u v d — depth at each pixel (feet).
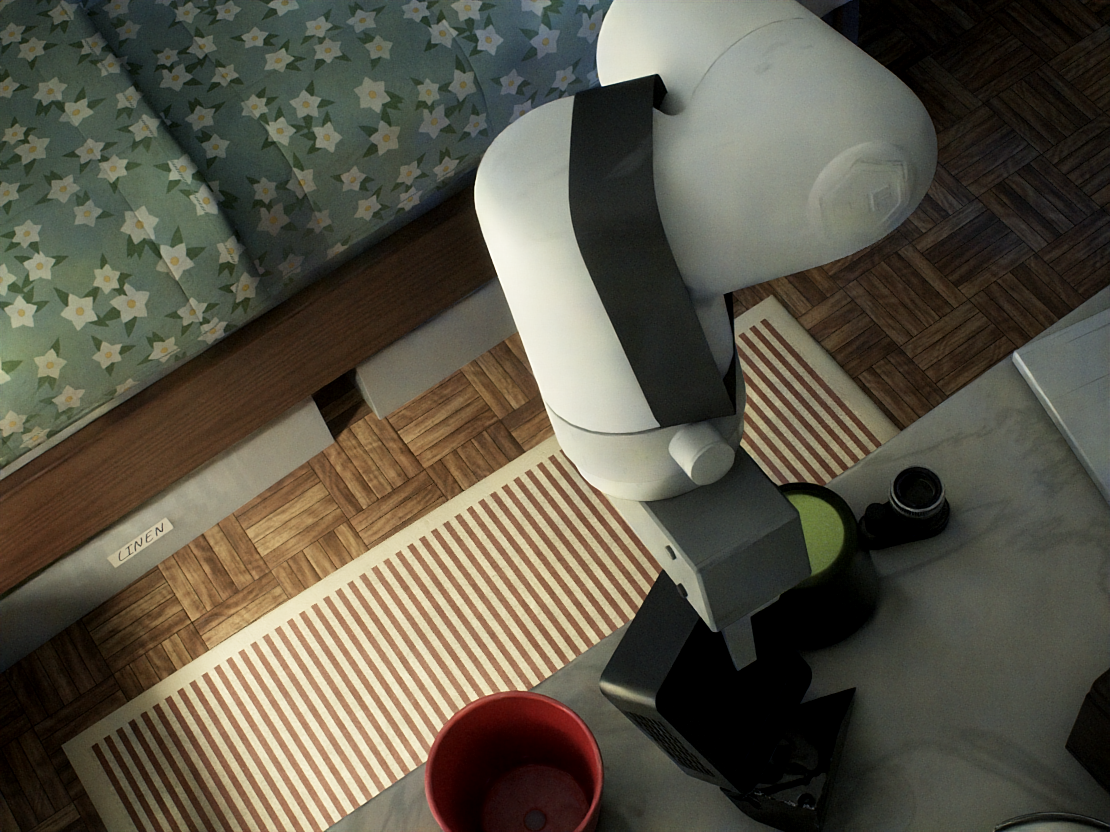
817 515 3.526
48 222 5.686
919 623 3.680
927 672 3.623
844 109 1.789
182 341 5.914
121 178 5.738
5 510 6.145
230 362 6.307
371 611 7.006
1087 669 3.579
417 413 7.472
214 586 7.179
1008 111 7.873
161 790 6.734
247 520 7.316
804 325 7.440
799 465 7.083
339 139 5.912
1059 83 7.918
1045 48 8.031
